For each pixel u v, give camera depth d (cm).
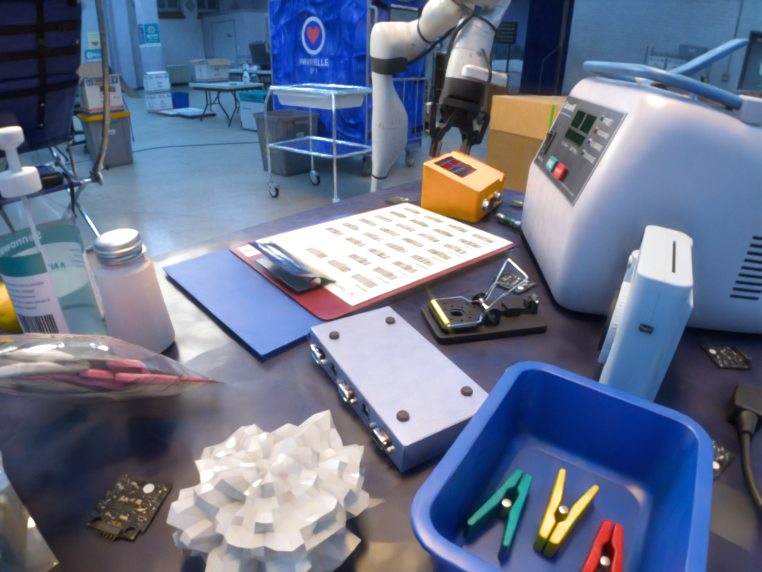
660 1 765.6
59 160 261.2
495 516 25.7
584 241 42.6
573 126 50.5
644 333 30.1
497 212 76.3
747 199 36.7
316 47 357.8
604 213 40.6
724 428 32.1
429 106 79.5
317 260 54.4
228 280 50.1
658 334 29.6
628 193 39.1
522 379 29.3
